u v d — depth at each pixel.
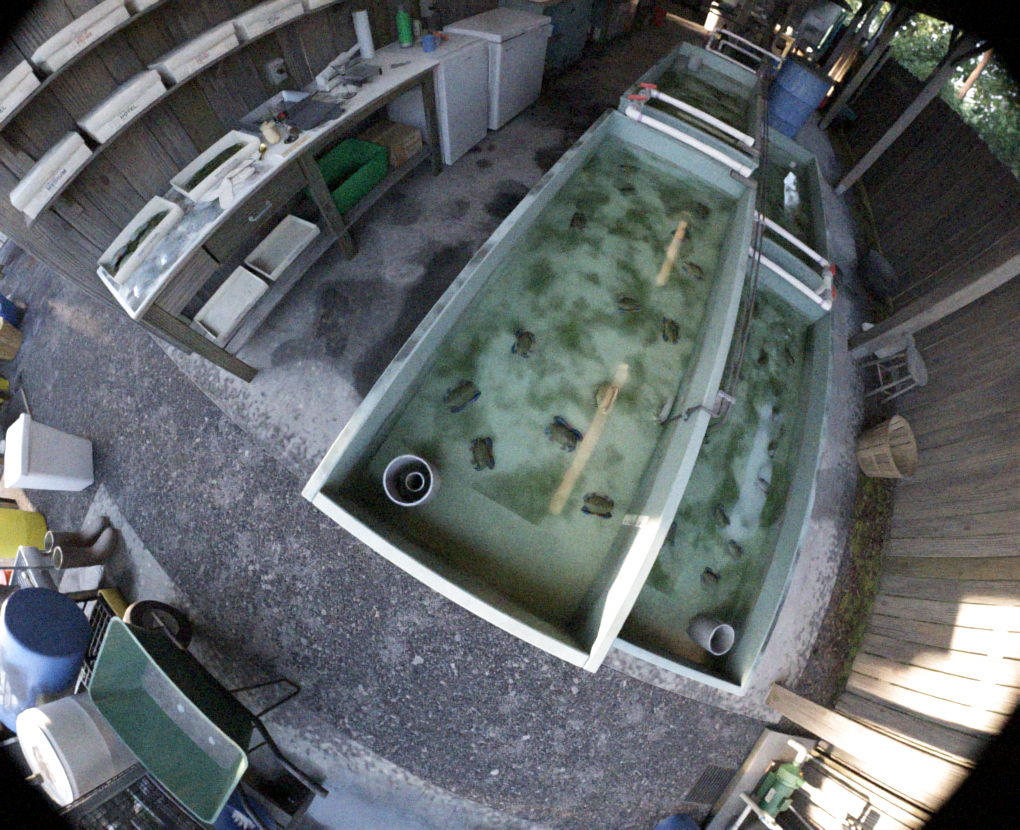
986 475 0.872
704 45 4.190
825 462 1.665
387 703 1.222
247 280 1.639
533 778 1.107
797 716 0.960
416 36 1.607
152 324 0.997
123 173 0.859
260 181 1.090
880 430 1.512
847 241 2.420
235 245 1.183
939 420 1.358
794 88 1.625
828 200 2.635
